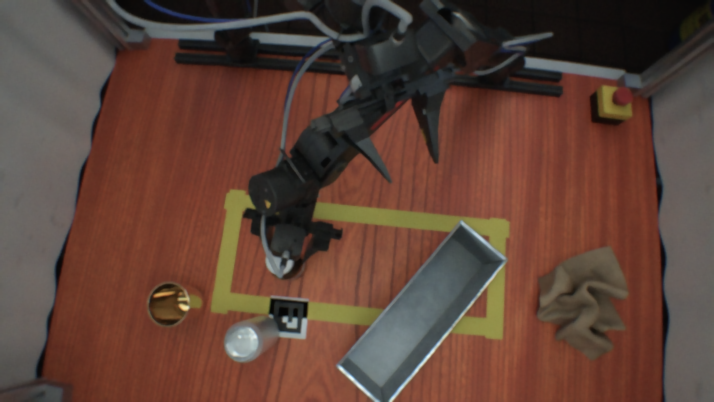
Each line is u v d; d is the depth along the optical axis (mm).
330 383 735
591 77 875
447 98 864
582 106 859
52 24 693
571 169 826
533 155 833
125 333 757
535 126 848
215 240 798
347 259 788
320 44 517
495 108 858
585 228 797
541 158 832
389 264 785
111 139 850
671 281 748
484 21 1909
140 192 822
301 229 581
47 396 695
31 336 713
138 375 739
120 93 875
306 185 554
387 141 842
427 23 470
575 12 1924
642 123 849
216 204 815
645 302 762
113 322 762
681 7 1938
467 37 450
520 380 733
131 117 861
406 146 840
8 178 637
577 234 795
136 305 769
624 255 784
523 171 826
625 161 829
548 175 823
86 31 786
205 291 775
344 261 787
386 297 771
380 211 809
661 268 1632
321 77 878
